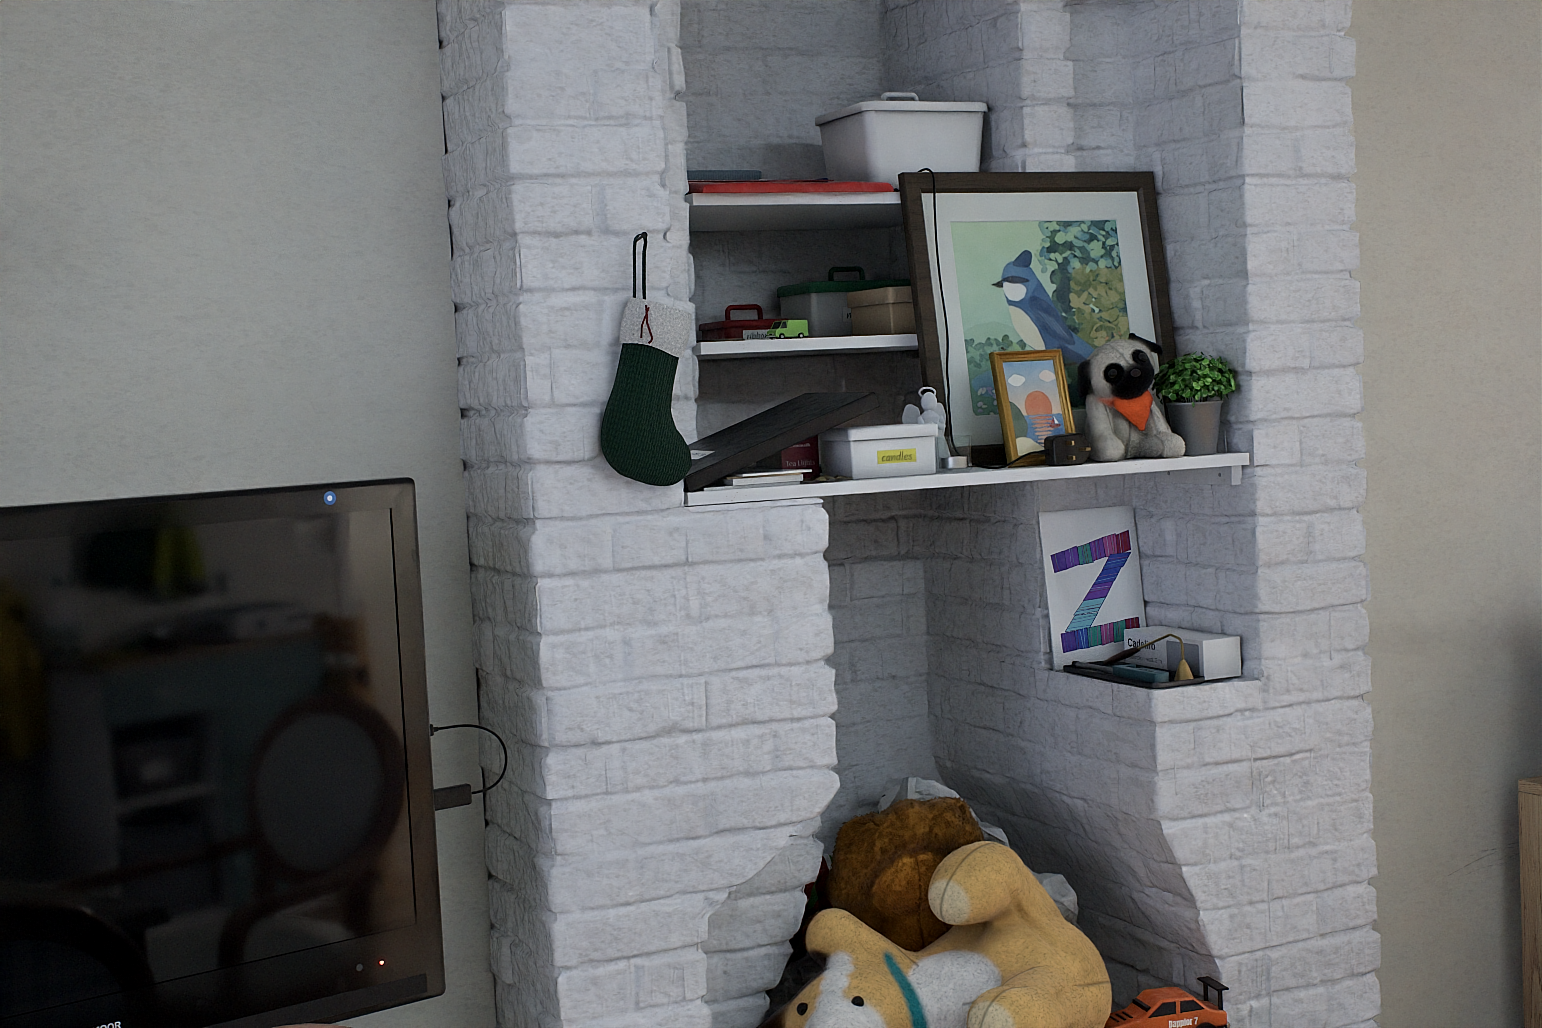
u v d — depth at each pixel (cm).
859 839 311.6
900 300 323.1
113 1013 230.5
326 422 290.5
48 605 225.2
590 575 276.6
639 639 278.8
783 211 324.3
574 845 276.4
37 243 273.8
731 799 285.2
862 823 312.5
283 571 242.6
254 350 286.0
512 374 274.9
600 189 274.4
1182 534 338.4
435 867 256.1
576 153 272.0
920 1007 296.5
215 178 282.9
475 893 302.3
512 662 284.4
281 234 286.9
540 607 274.0
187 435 282.8
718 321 345.5
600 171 273.6
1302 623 324.9
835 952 301.8
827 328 347.8
